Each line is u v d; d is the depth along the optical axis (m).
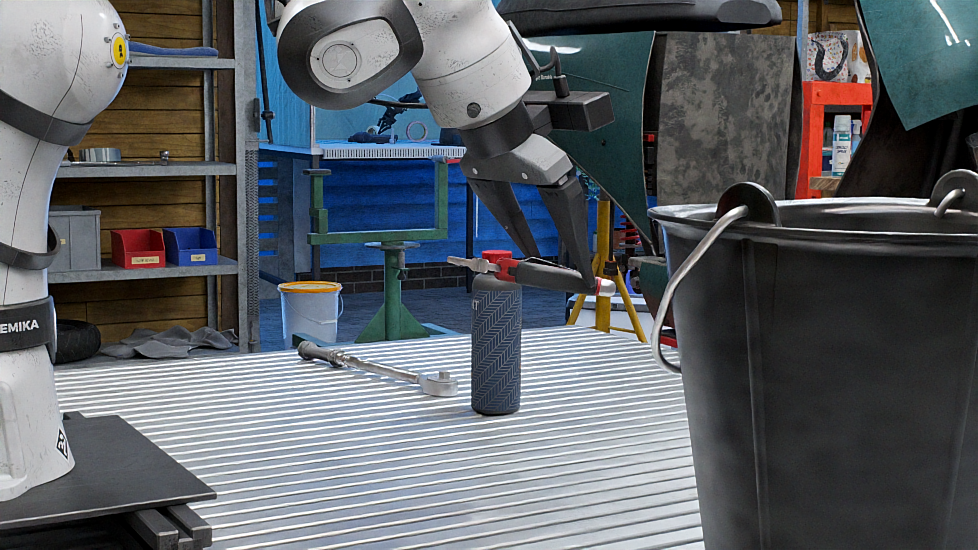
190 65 4.956
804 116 4.595
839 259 0.829
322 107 1.063
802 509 0.883
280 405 1.524
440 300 7.406
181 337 5.298
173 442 1.352
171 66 4.924
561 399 1.570
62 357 4.864
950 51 1.728
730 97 2.357
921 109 1.755
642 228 2.372
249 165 5.519
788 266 0.845
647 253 2.410
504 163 1.121
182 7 5.364
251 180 5.530
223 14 5.443
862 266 0.825
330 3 1.025
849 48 6.611
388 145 6.386
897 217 1.083
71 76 0.976
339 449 1.333
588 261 1.155
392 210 7.701
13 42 0.967
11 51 0.967
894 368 0.839
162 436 1.376
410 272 7.791
